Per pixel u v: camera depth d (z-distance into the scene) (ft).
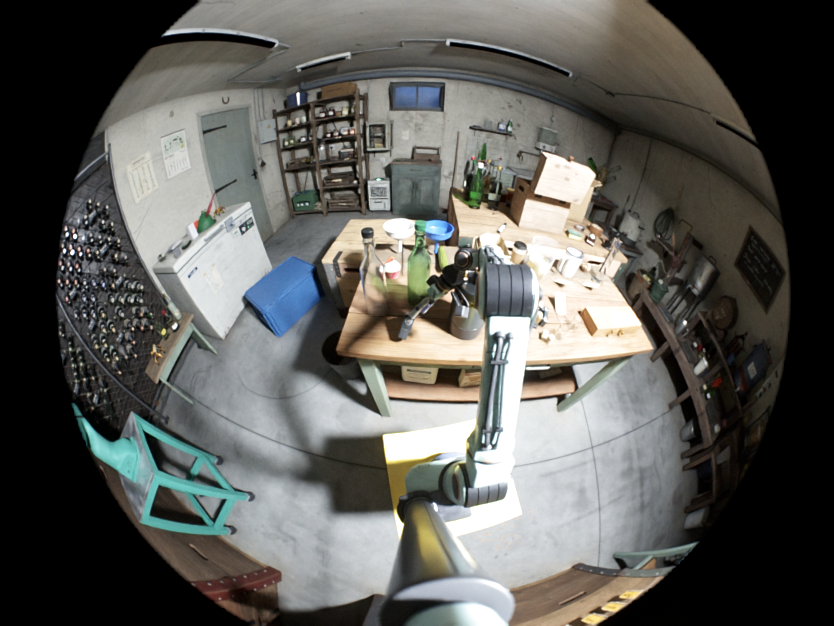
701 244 3.116
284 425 3.392
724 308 1.786
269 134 6.525
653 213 5.699
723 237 1.926
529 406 3.983
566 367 3.857
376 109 7.870
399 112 8.004
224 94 3.193
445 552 0.190
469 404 4.080
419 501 0.853
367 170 9.939
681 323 3.386
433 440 1.774
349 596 0.936
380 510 2.485
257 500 2.051
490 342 0.713
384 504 2.578
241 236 5.031
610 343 2.039
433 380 3.508
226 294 4.632
